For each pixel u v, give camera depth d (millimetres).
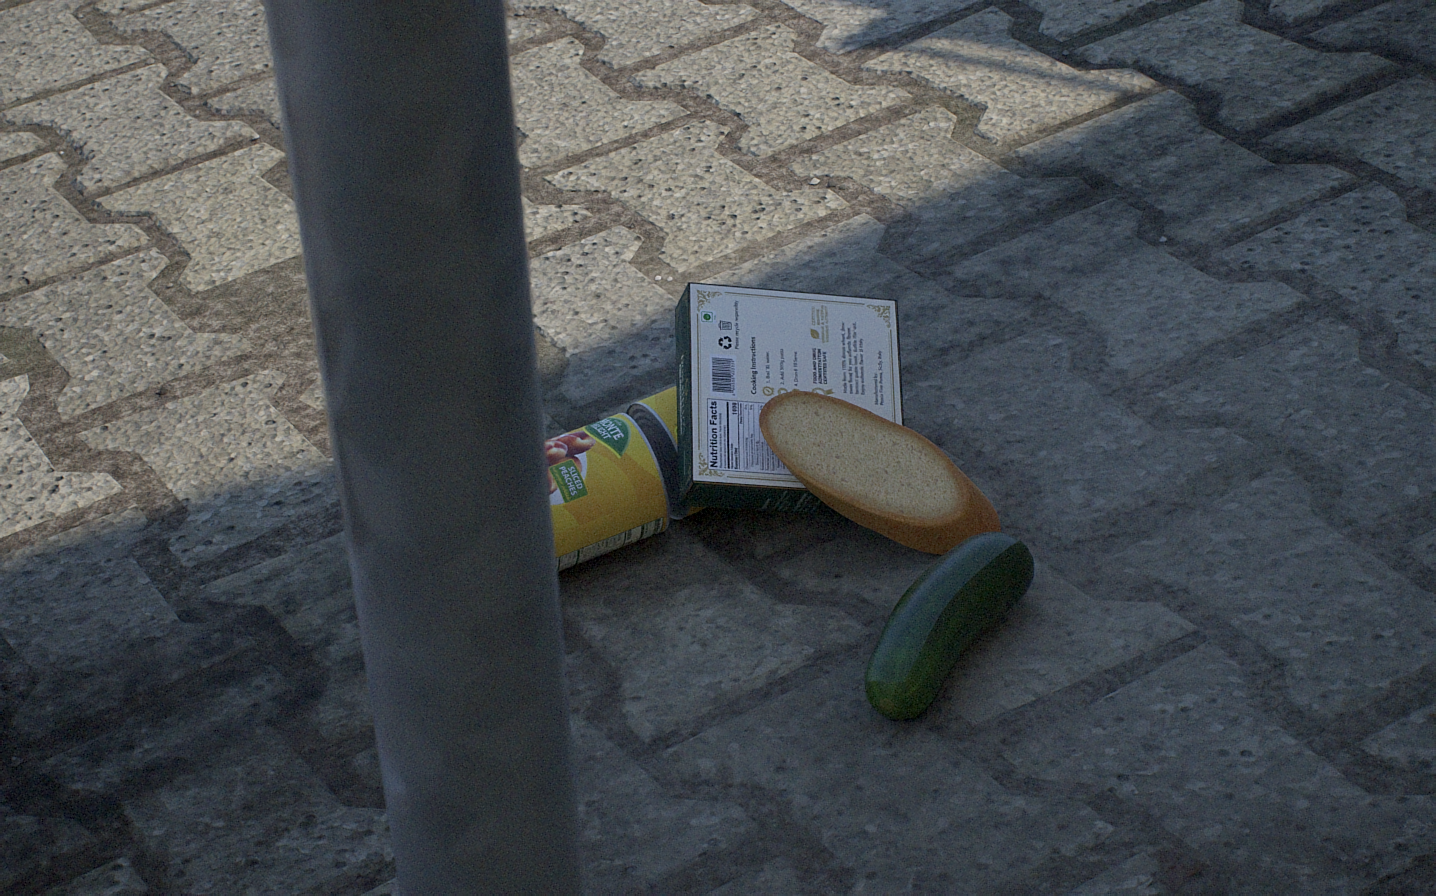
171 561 1777
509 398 546
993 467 1747
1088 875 1414
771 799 1499
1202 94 2156
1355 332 1822
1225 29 2241
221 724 1618
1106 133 2112
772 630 1626
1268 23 2248
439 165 505
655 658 1617
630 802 1509
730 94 2260
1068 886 1409
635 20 2414
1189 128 2100
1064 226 1996
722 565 1690
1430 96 2092
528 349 548
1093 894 1399
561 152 2211
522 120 2271
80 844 1543
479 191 514
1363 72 2142
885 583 1652
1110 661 1561
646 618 1652
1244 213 1977
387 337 528
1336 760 1467
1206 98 2149
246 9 2549
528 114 2280
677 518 1732
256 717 1620
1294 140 2062
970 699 1548
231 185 2239
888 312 1719
